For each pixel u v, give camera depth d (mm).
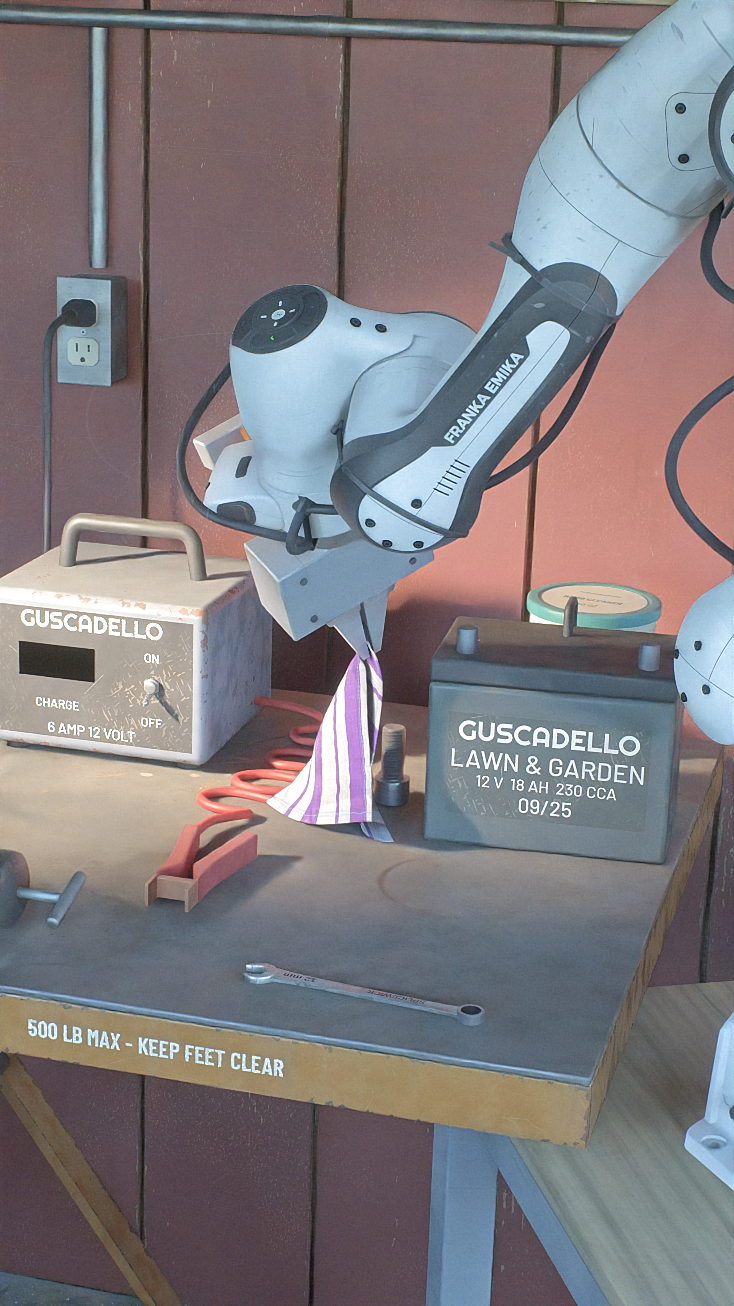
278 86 2134
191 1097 2470
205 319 2218
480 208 2113
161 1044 1487
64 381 2222
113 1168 2524
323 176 2146
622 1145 1449
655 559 2159
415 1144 2409
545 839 1767
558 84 2073
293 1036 1458
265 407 1522
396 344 1507
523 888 1703
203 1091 2464
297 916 1637
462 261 2131
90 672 1915
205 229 2193
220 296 2207
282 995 1509
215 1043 1476
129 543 2307
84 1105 2512
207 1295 2537
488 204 2110
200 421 2249
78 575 1966
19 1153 2554
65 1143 2270
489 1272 1677
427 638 2246
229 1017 1474
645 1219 1363
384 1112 1455
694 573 2152
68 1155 2265
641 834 1750
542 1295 2417
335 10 2099
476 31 2048
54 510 2321
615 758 1736
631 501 2150
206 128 2165
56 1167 2252
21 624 1921
